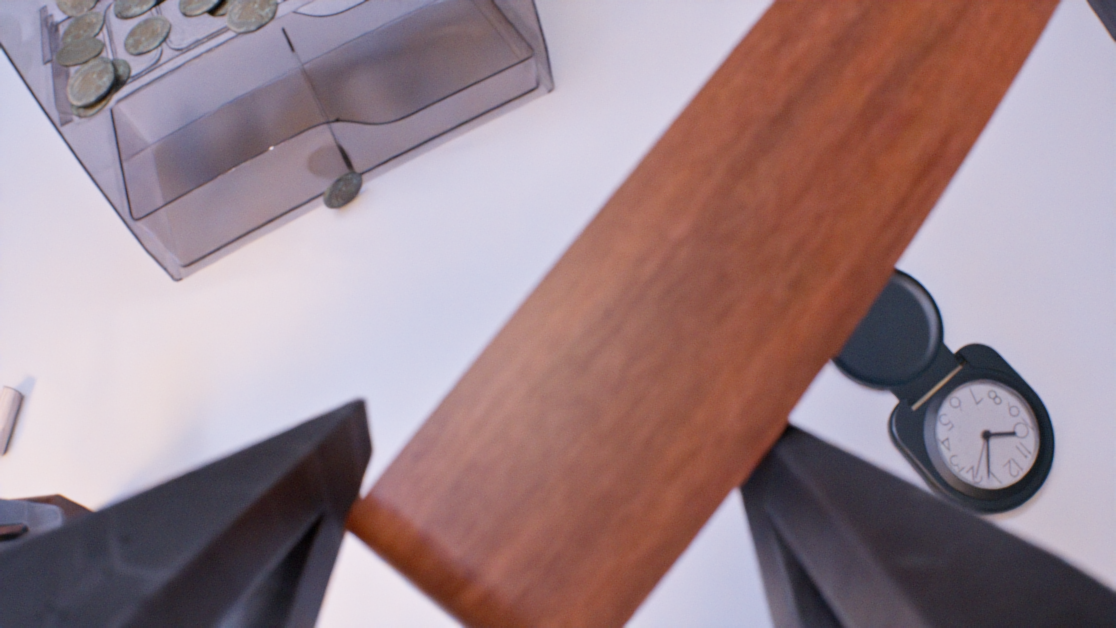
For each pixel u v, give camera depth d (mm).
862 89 109
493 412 102
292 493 96
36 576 66
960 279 448
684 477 100
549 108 534
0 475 461
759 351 103
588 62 548
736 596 389
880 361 431
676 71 537
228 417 462
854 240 105
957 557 71
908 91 109
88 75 392
